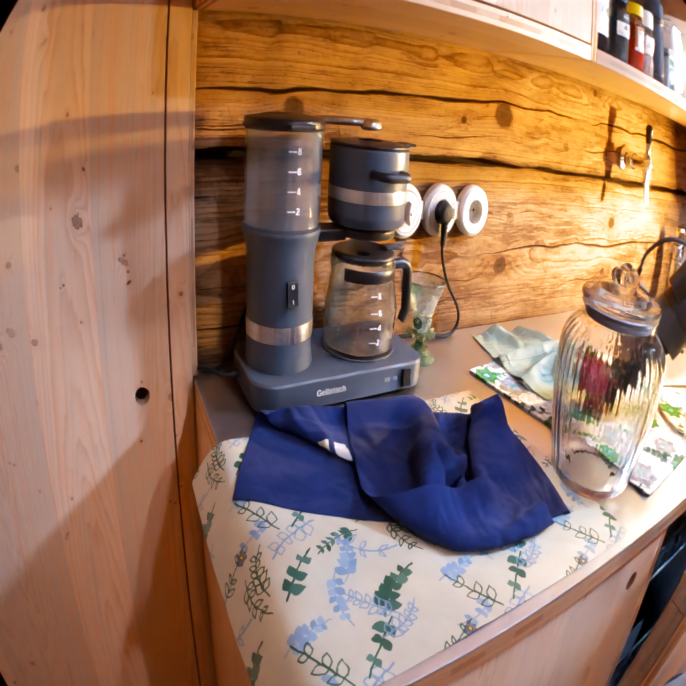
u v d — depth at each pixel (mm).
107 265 776
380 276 858
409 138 993
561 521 658
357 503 663
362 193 802
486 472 701
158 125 753
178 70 741
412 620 518
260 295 795
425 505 621
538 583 565
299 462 725
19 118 638
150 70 721
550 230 1251
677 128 1442
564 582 567
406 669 468
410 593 549
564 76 1135
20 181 668
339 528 626
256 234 761
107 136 719
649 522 655
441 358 1052
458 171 1074
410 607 533
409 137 992
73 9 629
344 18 802
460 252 1135
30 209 689
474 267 1164
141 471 903
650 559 716
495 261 1189
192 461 946
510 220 1178
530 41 731
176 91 749
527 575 576
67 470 832
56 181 699
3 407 744
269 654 493
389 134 970
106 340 808
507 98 1074
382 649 486
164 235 808
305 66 859
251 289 805
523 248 1223
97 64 678
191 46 739
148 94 731
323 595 536
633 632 1231
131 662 1007
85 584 906
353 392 866
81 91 678
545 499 692
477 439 756
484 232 1152
